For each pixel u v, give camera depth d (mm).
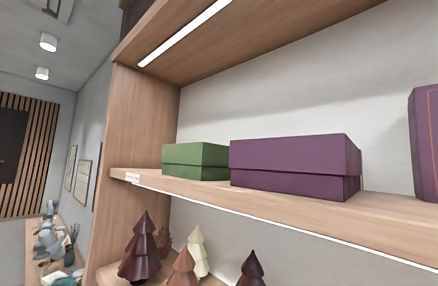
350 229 154
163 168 437
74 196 2142
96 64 2117
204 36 485
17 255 2530
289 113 467
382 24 363
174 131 798
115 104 621
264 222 474
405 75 330
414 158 266
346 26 404
